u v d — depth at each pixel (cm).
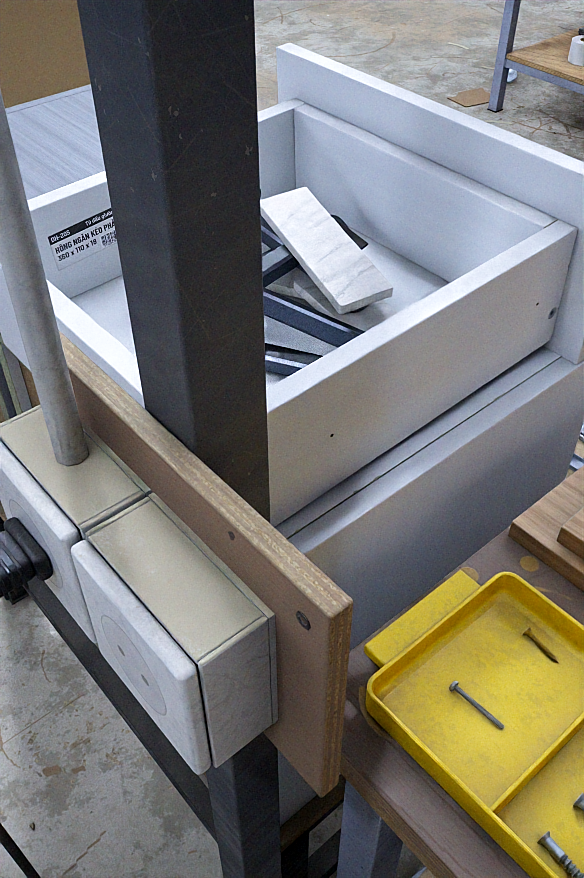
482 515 75.3
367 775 52.8
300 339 70.8
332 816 129.3
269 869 72.8
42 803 130.7
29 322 33.0
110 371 54.7
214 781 61.4
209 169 27.4
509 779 52.1
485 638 59.4
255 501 39.9
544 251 62.9
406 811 51.1
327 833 127.4
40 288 32.3
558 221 65.2
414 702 55.9
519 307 65.1
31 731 139.4
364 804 63.9
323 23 399.6
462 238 72.1
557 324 71.0
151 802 130.8
